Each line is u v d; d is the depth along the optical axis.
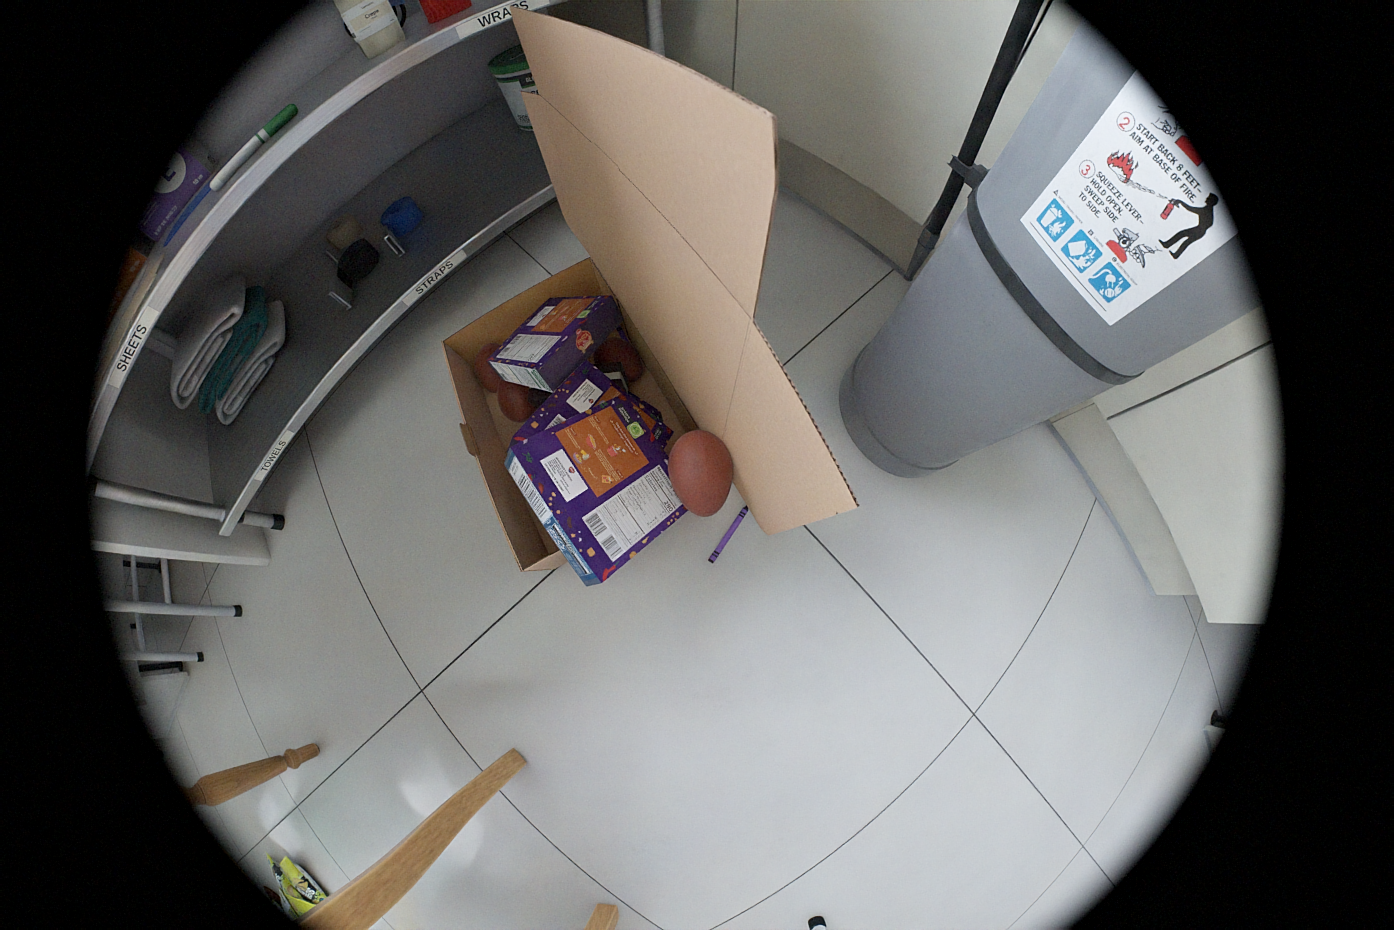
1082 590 0.417
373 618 0.452
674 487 0.325
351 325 0.422
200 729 0.361
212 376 0.322
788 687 0.421
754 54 0.355
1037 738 0.363
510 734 0.411
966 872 0.308
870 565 0.454
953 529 0.459
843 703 0.411
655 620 0.448
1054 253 0.138
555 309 0.433
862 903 0.315
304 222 0.488
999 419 0.268
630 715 0.418
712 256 0.155
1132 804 0.274
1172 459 0.253
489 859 0.352
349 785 0.372
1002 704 0.388
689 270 0.190
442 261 0.437
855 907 0.313
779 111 0.421
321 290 0.453
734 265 0.142
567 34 0.117
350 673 0.428
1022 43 0.094
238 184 0.152
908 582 0.445
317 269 0.472
